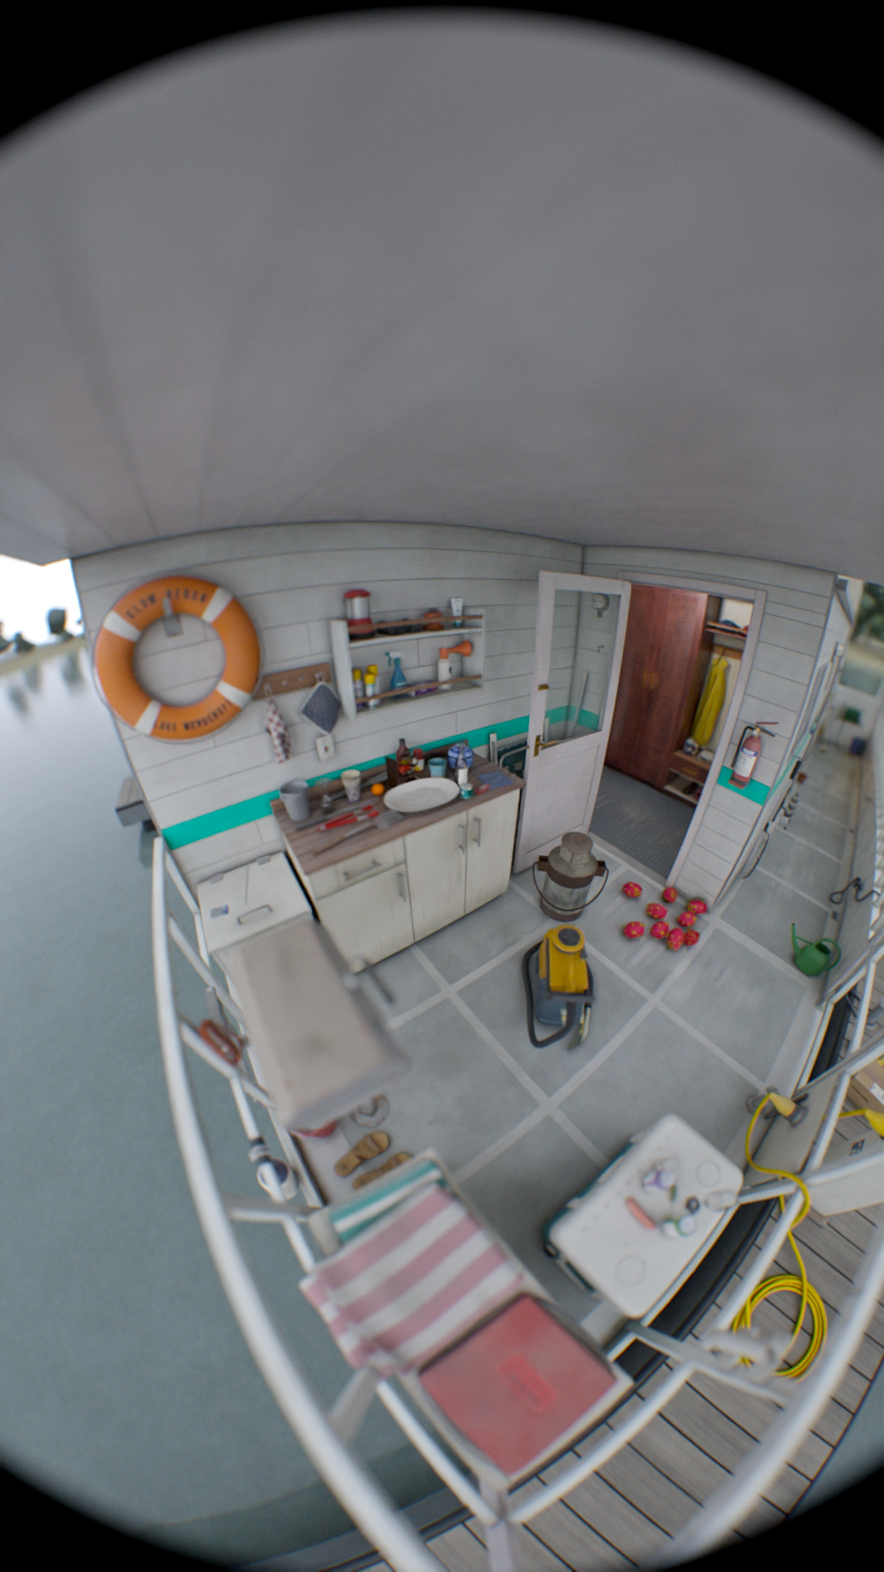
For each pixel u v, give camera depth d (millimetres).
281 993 791
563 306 171
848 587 1100
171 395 246
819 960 1563
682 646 2771
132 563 943
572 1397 261
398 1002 1788
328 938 988
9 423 156
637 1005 1687
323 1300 478
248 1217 524
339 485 783
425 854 1746
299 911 1484
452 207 79
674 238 74
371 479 759
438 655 1858
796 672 1346
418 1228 661
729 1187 688
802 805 3199
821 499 431
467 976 1918
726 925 2052
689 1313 534
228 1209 449
